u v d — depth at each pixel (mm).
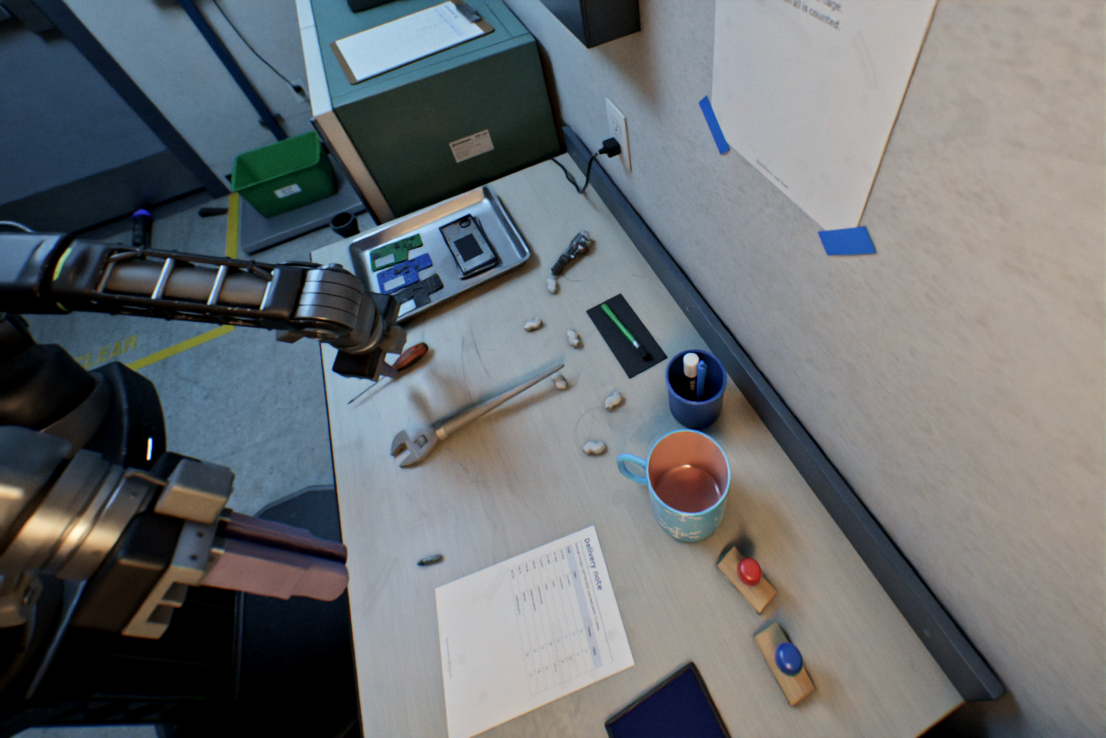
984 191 320
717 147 601
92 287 495
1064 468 347
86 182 2547
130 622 311
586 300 927
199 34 2285
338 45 1174
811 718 541
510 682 588
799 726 538
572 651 599
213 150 2611
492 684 588
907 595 557
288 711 1108
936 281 383
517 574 657
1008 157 298
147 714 1006
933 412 444
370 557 691
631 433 760
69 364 769
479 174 1247
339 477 767
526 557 668
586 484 720
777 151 497
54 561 308
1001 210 314
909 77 336
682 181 738
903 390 470
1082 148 261
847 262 470
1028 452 369
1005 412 373
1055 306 307
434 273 1010
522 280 975
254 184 2332
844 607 598
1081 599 378
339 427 820
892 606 594
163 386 2003
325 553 419
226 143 2616
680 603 618
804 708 546
